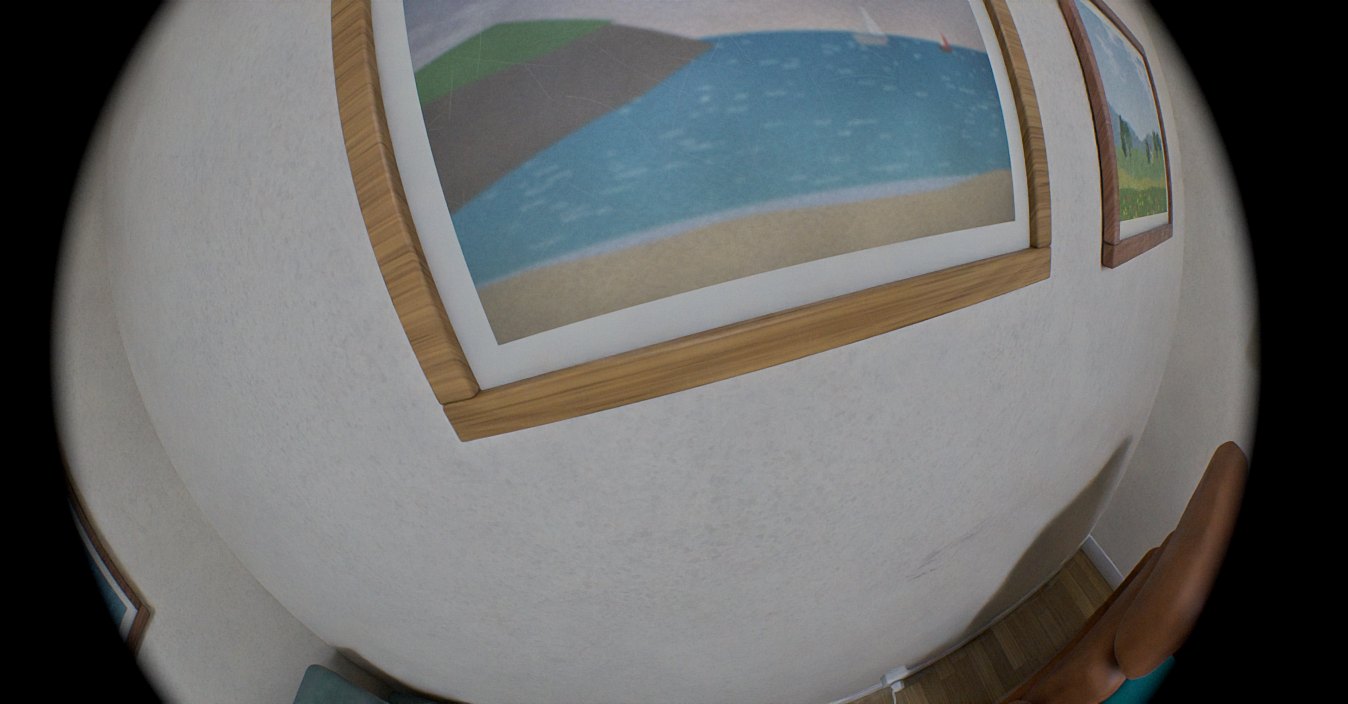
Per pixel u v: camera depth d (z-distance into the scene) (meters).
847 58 0.149
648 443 0.255
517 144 0.166
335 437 0.246
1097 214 0.187
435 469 0.259
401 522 0.286
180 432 0.245
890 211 0.186
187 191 0.131
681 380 0.212
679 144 0.171
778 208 0.185
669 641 0.387
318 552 0.323
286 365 0.216
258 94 0.123
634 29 0.144
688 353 0.205
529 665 0.427
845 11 0.136
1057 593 0.611
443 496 0.271
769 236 0.191
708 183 0.179
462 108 0.154
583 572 0.314
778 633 0.402
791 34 0.145
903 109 0.160
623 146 0.170
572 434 0.249
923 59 0.145
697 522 0.290
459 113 0.155
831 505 0.295
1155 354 0.296
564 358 0.214
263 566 0.377
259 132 0.138
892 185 0.180
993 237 0.192
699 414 0.247
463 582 0.325
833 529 0.310
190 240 0.153
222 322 0.193
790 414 0.252
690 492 0.275
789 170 0.177
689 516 0.286
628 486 0.270
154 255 0.139
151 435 0.229
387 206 0.162
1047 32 0.112
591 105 0.160
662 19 0.142
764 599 0.354
